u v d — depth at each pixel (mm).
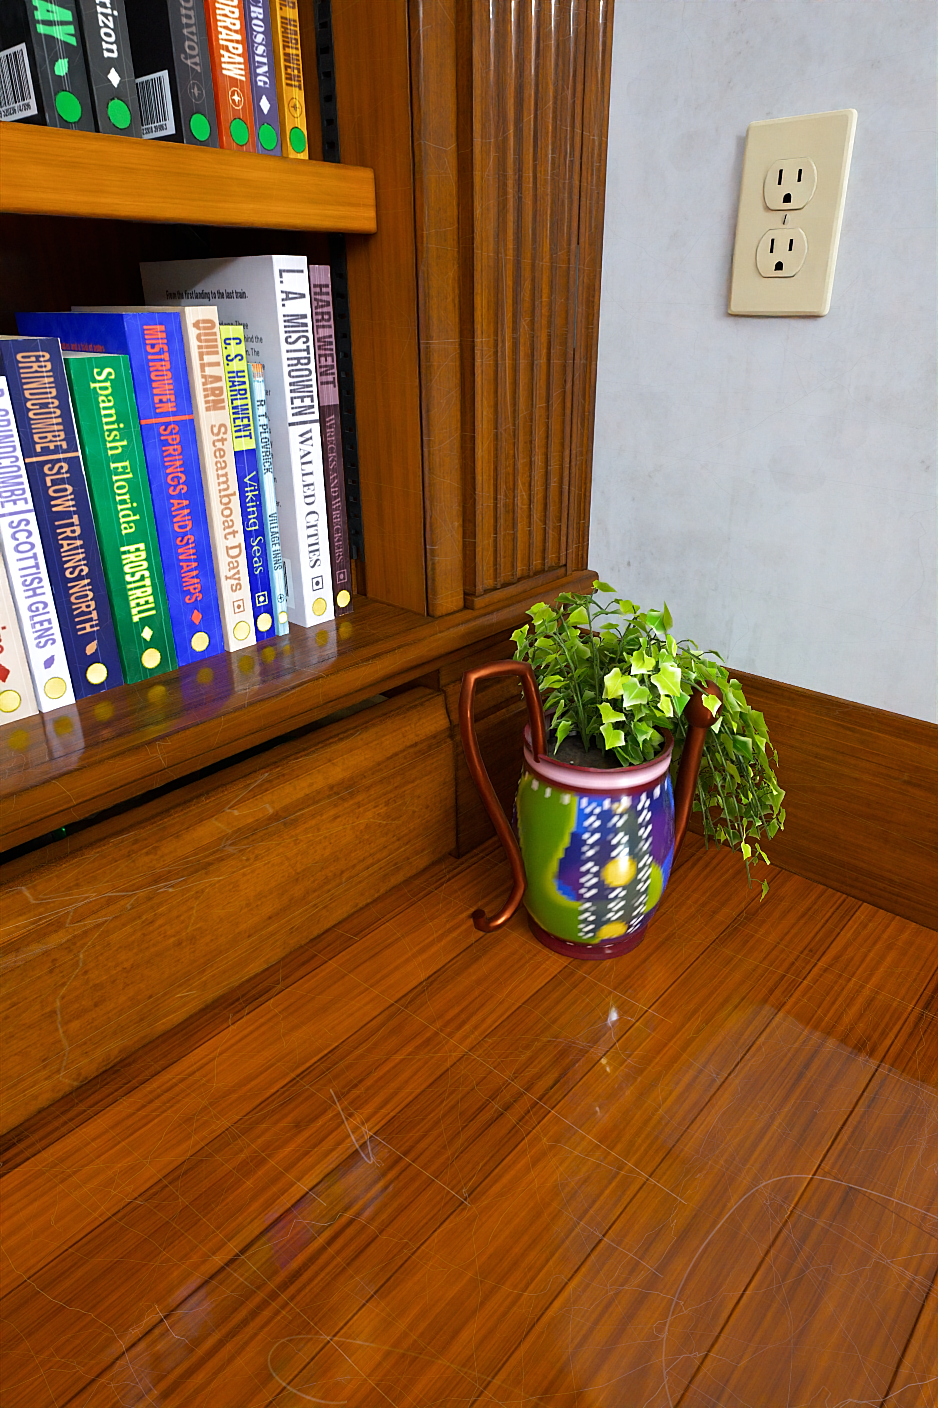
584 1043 545
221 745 509
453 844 713
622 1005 574
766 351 607
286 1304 405
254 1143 482
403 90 521
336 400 601
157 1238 434
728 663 703
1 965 449
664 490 693
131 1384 376
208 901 537
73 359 467
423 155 527
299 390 576
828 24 523
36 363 456
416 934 639
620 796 551
